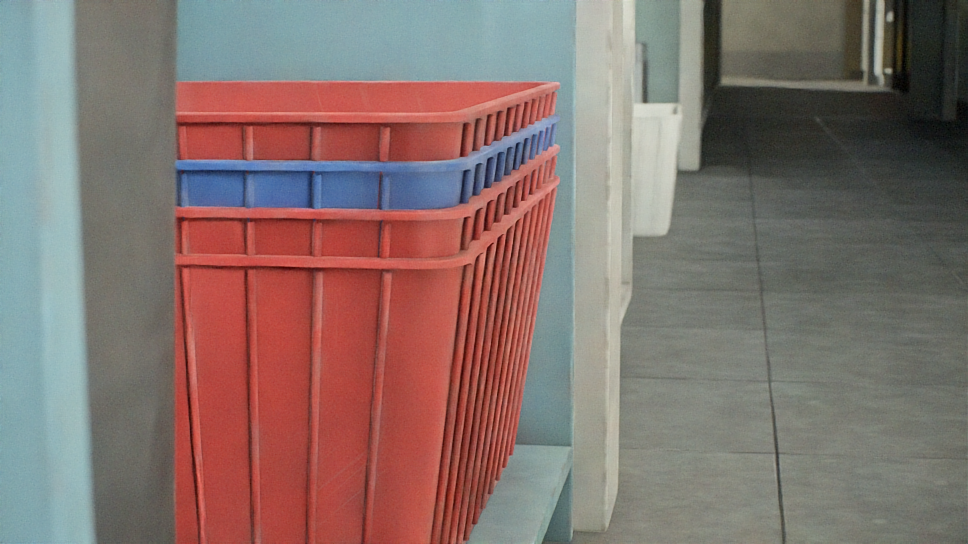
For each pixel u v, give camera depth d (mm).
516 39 1134
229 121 716
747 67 11753
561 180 1144
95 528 402
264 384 745
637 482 1343
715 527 1220
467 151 737
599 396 1192
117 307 403
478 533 971
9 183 264
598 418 1195
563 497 1179
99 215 392
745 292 2302
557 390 1168
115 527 410
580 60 1157
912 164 4442
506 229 849
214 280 733
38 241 265
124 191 402
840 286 2351
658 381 1726
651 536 1200
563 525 1183
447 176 717
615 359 1257
